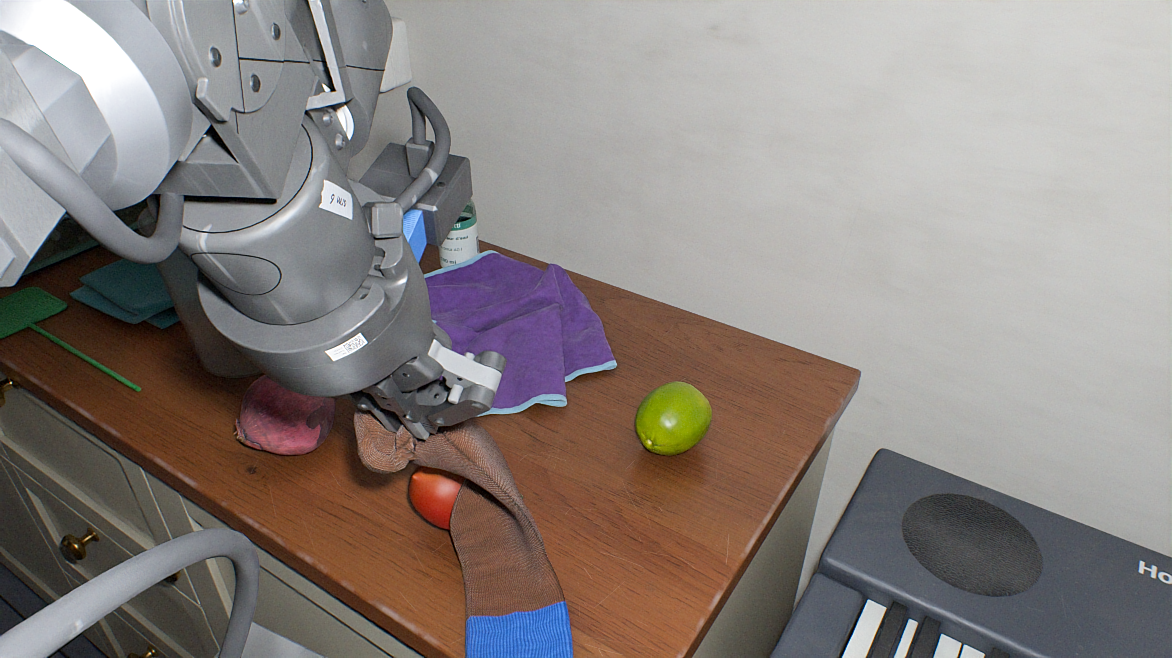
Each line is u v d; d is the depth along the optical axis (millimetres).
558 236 930
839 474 867
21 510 1133
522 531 529
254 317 278
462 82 899
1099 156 590
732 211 785
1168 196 578
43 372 758
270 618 759
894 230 703
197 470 653
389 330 298
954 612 586
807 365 769
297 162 244
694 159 781
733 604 662
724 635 671
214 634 869
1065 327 662
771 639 905
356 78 267
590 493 633
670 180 808
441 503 555
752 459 664
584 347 773
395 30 896
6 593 1534
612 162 837
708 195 791
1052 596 596
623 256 890
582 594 555
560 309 802
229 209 238
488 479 475
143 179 170
